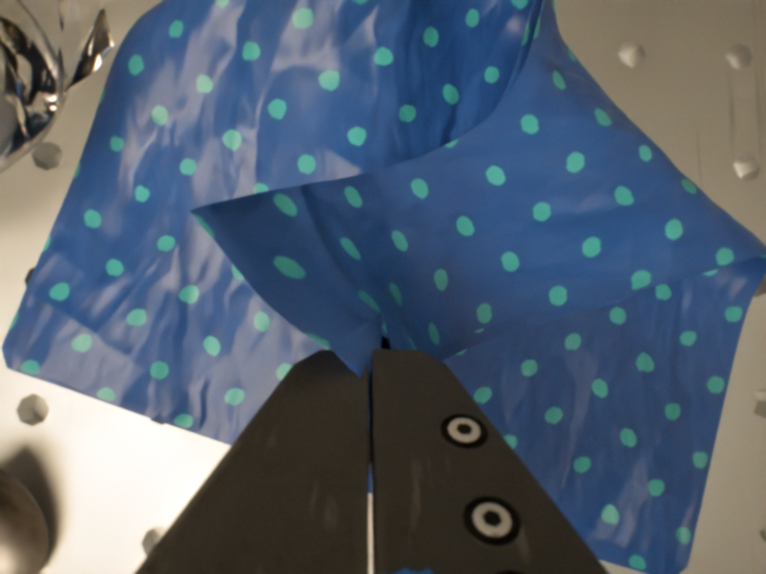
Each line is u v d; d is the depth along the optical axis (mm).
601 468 230
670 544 229
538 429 230
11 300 225
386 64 213
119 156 228
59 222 228
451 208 199
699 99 252
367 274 152
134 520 220
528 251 209
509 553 76
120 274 226
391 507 82
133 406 221
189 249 228
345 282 135
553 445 230
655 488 230
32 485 219
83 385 221
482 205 204
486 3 228
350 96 211
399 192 186
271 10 203
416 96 219
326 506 82
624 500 229
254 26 205
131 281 227
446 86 225
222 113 217
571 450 230
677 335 238
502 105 202
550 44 209
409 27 213
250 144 218
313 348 220
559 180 209
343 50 208
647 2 255
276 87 210
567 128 209
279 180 218
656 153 220
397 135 216
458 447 92
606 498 229
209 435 223
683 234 211
